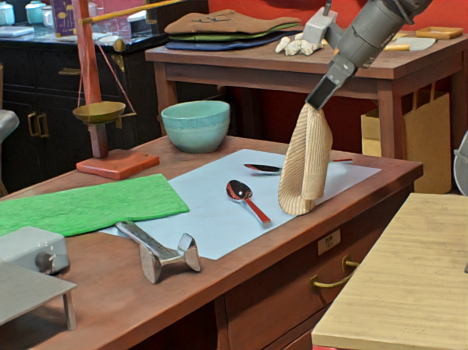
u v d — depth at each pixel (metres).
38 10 4.118
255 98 3.679
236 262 1.222
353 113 3.461
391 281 1.137
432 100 2.978
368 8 1.249
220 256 1.243
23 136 3.972
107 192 1.522
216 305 1.201
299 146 1.366
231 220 1.368
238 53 3.070
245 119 3.709
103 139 1.683
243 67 3.011
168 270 1.217
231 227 1.339
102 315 1.107
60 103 3.748
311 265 1.354
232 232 1.322
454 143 3.133
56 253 1.224
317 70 2.825
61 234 1.361
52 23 3.998
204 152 1.715
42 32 3.911
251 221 1.357
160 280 1.189
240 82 3.069
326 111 3.539
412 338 0.997
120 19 4.064
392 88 2.697
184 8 3.650
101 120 1.572
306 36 1.264
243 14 3.660
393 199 1.511
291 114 3.652
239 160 1.650
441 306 1.061
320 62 2.812
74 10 1.612
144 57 3.520
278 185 1.501
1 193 3.878
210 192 1.496
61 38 3.686
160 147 1.780
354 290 1.123
